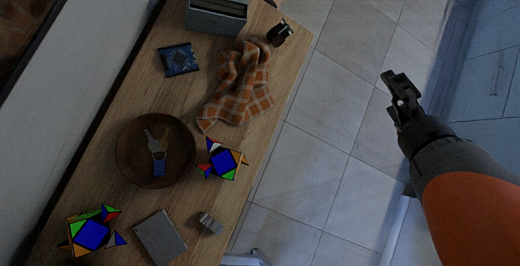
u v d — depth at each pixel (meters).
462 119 1.735
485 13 1.928
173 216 0.596
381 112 1.800
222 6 0.552
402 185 1.835
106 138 0.558
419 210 1.677
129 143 0.567
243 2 0.563
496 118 1.556
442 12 2.027
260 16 0.682
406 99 0.429
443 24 2.025
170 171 0.592
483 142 1.561
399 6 1.890
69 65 0.345
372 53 1.795
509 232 0.271
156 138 0.585
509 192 0.301
